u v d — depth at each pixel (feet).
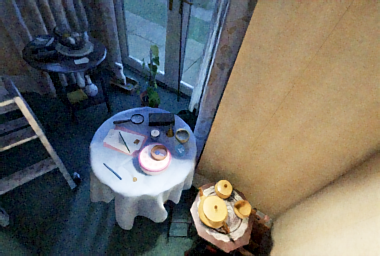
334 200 3.036
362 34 2.055
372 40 2.048
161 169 3.432
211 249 4.094
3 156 5.607
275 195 4.269
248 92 3.048
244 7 2.876
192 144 4.057
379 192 2.356
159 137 4.077
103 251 4.548
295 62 2.485
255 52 2.638
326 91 2.523
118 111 7.175
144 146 3.890
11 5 5.027
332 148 2.960
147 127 4.199
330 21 2.107
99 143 3.784
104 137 3.888
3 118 6.356
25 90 7.089
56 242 4.549
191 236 4.959
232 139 3.857
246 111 3.283
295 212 3.984
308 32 2.246
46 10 5.637
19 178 4.371
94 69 8.116
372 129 2.549
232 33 3.154
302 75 2.538
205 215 3.400
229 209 3.783
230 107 3.395
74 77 7.292
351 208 2.636
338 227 2.686
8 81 3.932
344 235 2.524
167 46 7.199
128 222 3.828
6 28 5.551
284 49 2.456
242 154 3.983
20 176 4.399
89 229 4.773
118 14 7.429
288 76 2.624
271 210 4.680
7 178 4.343
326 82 2.461
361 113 2.494
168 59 7.537
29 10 5.446
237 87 3.087
